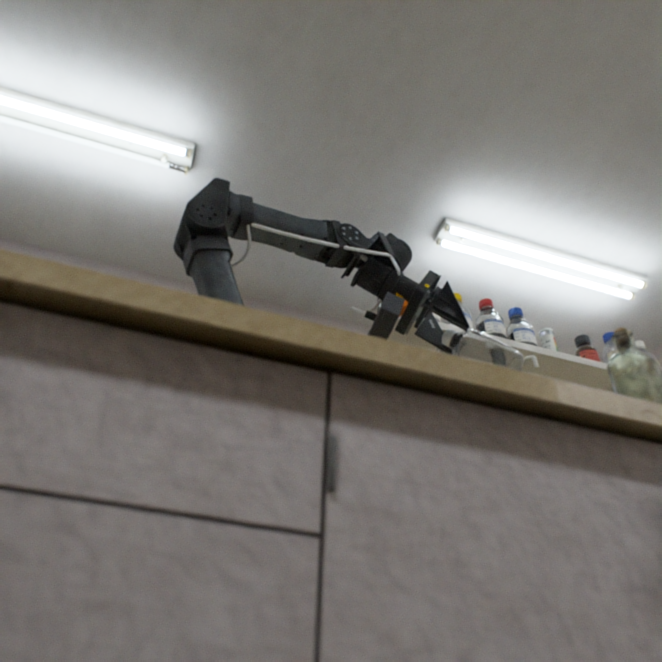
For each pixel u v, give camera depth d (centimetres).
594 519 53.6
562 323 370.0
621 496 56.3
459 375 56.2
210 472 44.7
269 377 51.6
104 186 299.4
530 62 246.4
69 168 291.7
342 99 260.9
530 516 51.6
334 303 361.2
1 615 35.3
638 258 327.4
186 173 283.5
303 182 294.6
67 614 36.4
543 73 249.8
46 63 251.8
